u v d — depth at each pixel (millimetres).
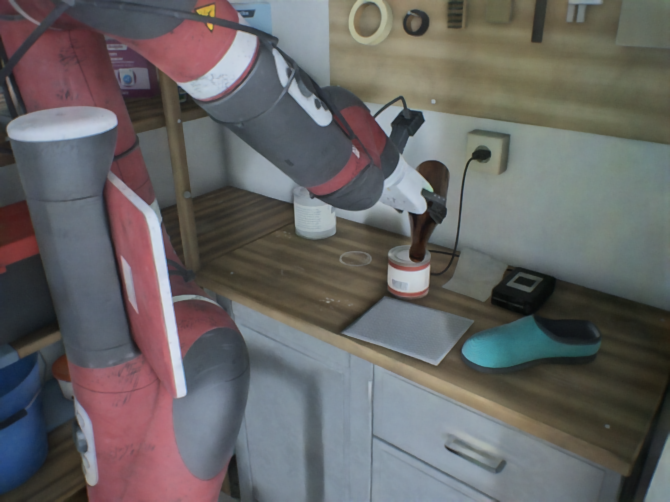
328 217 1473
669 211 1086
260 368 1380
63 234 459
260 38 556
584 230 1203
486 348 968
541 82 1137
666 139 1033
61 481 1243
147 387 549
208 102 556
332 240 1482
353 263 1363
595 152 1134
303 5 1455
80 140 434
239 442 1568
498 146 1214
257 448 1524
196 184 1792
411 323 1119
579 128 1122
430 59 1271
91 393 527
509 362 966
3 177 1336
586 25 1050
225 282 1291
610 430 851
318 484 1399
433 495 1141
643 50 1006
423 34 1260
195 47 497
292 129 601
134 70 1351
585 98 1096
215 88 536
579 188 1179
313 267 1348
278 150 619
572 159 1168
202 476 570
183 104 1293
